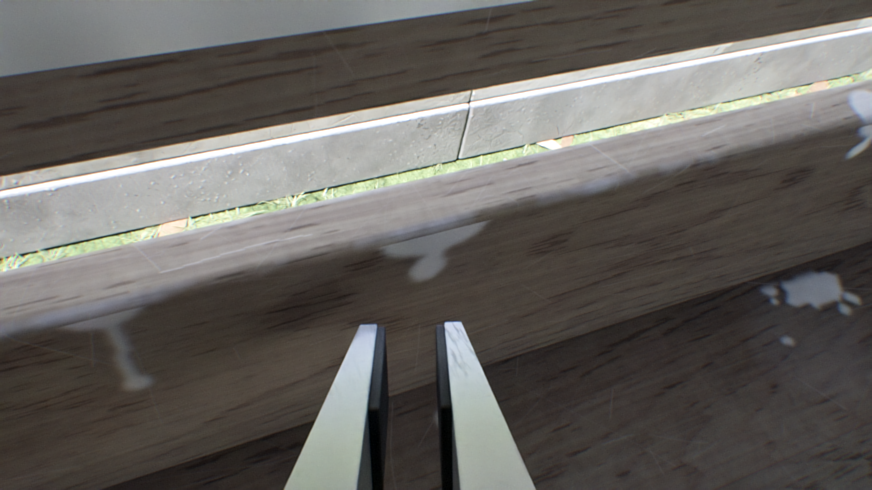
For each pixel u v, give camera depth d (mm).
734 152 184
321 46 102
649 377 256
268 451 222
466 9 106
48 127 95
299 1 93
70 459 182
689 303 277
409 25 105
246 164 1214
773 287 287
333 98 111
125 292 137
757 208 221
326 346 184
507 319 218
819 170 214
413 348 208
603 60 130
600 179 172
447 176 166
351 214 155
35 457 174
